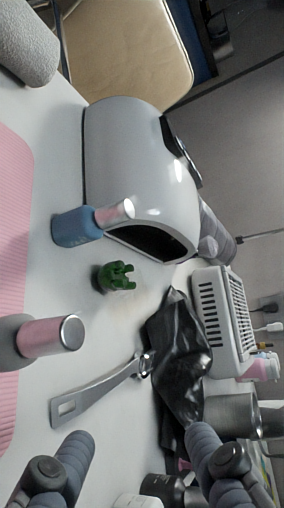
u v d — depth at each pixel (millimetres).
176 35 764
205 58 1269
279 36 1267
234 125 1283
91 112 347
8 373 183
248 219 1171
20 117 253
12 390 182
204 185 1294
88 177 318
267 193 1156
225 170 1261
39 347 136
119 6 626
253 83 1280
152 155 317
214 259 769
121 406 287
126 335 327
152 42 741
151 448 319
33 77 251
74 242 254
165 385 349
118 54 728
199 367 363
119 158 310
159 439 339
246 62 1318
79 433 129
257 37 1317
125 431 283
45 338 134
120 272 304
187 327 405
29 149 249
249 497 81
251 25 1344
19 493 86
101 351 279
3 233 204
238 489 84
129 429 290
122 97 344
